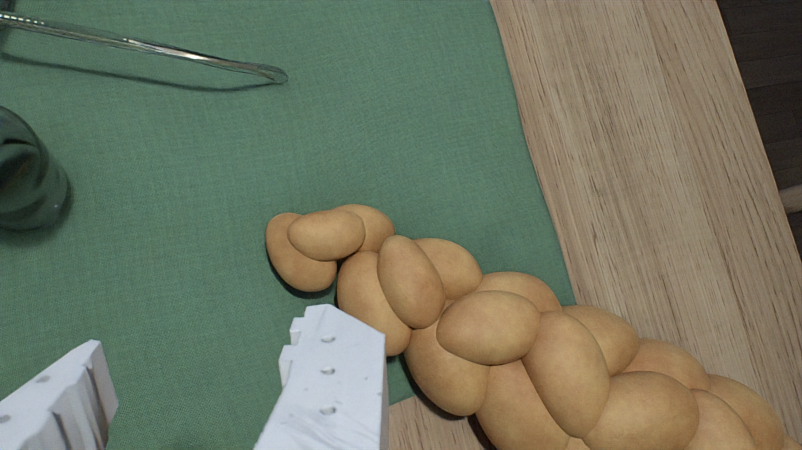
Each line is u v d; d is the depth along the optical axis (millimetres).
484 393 296
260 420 300
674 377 310
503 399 291
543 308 307
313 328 105
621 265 382
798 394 406
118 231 296
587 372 283
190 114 317
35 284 281
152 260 299
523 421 290
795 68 1532
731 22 1493
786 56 1530
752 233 420
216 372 298
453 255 306
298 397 85
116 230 296
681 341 386
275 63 336
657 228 396
